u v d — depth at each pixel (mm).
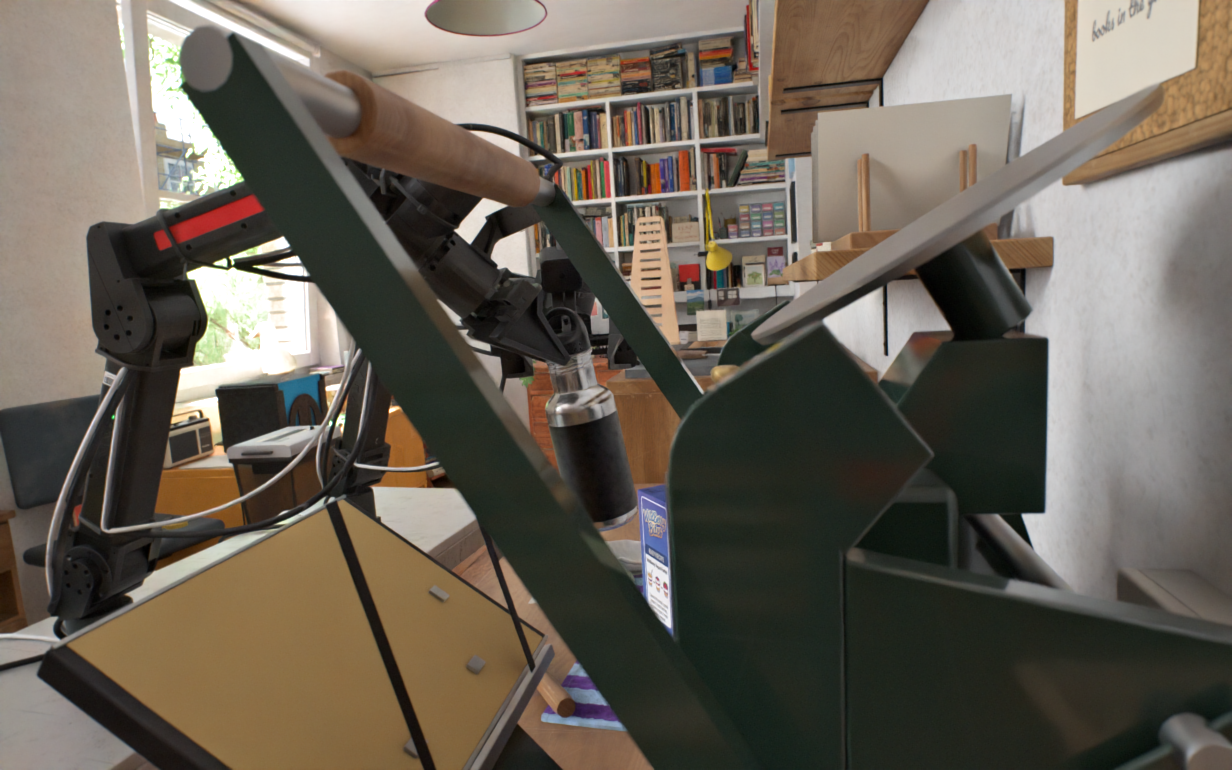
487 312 667
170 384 730
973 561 450
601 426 713
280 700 342
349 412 1131
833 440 208
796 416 209
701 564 220
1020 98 588
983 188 306
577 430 709
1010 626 205
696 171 4717
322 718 346
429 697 396
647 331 503
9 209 2504
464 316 677
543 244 4955
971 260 302
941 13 820
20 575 2500
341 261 196
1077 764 207
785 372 207
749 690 223
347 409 1132
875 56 1085
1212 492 352
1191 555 371
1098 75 418
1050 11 522
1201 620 205
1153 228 397
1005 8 614
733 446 213
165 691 314
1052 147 285
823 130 611
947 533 277
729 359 462
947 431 300
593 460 714
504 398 204
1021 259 538
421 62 4807
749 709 224
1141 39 370
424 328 194
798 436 209
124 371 680
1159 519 401
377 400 1121
